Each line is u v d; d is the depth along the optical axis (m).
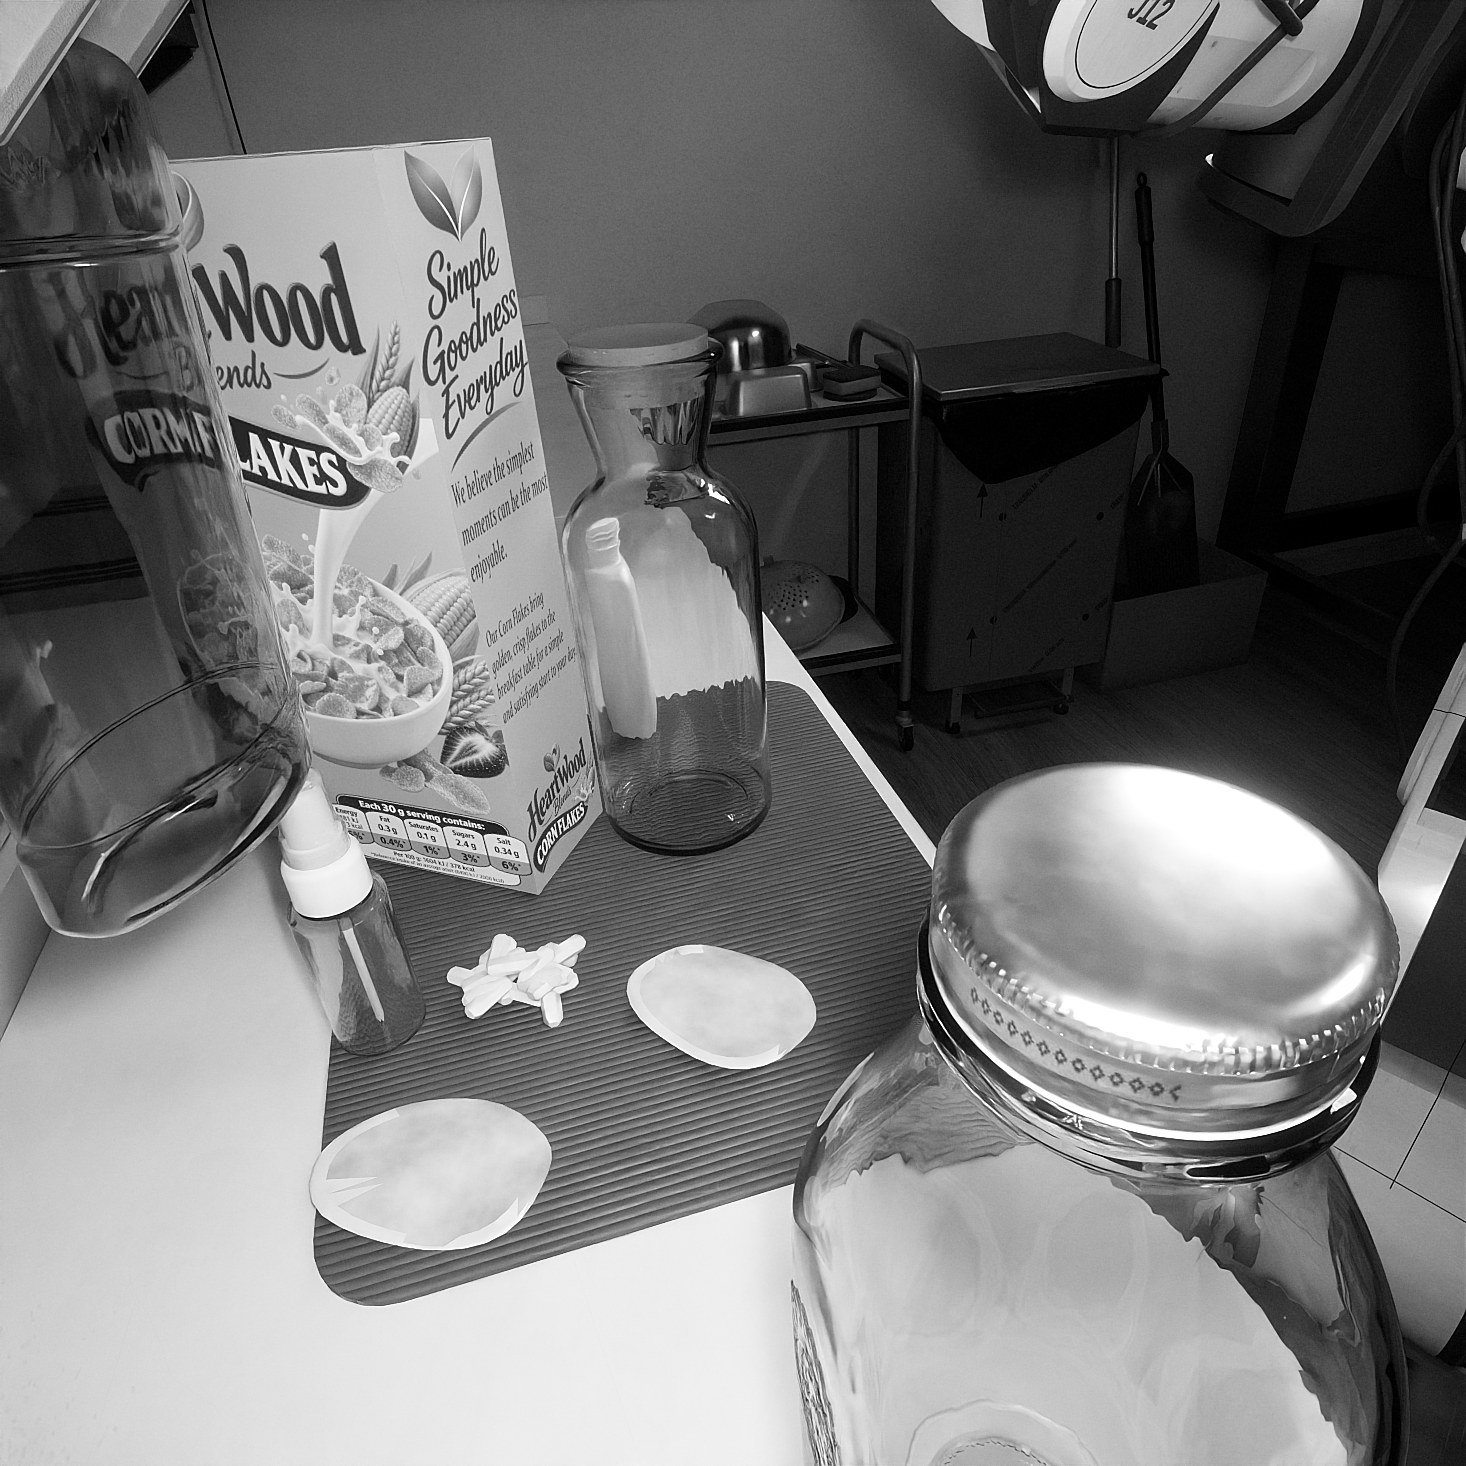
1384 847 1.796
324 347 0.356
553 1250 0.329
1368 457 2.612
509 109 1.708
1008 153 1.971
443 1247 0.329
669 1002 0.409
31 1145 0.381
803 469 2.192
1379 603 2.605
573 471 1.069
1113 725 2.193
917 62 1.844
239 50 1.570
